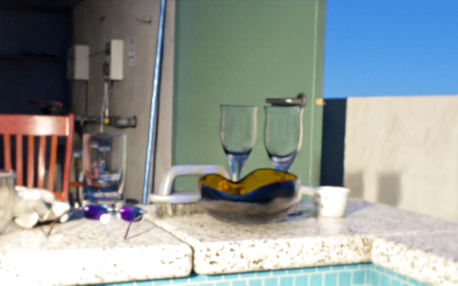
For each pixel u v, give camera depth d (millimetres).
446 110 1910
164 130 3831
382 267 955
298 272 933
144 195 3787
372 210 1197
